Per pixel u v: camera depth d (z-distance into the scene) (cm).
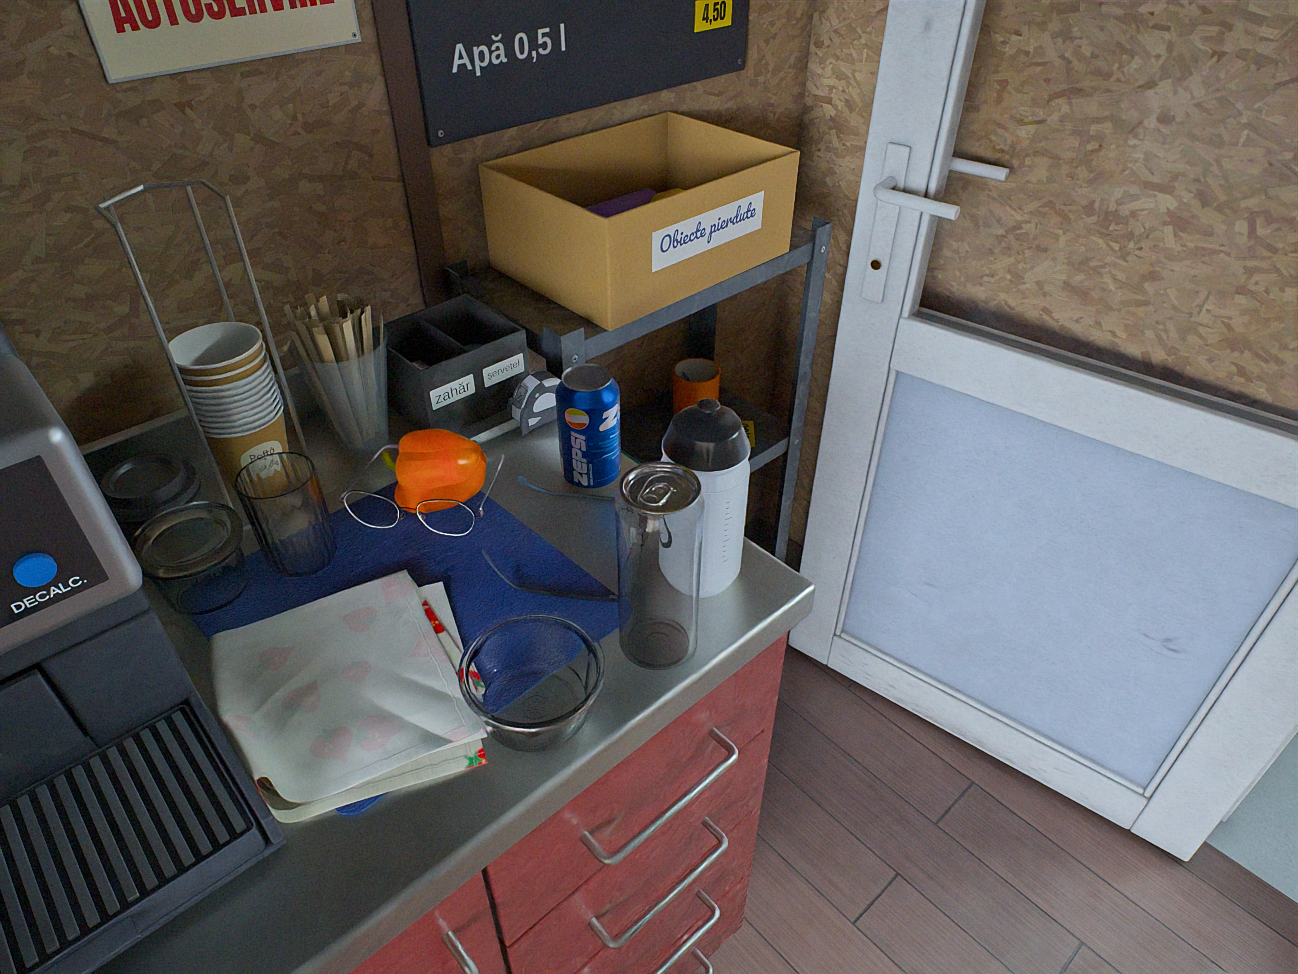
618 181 126.3
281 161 94.5
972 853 149.6
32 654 53.5
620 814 78.2
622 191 127.8
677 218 102.7
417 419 95.4
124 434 85.6
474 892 66.8
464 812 60.5
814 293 130.4
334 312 107.3
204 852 53.8
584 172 121.2
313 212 99.5
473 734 64.9
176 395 98.8
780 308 172.8
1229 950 137.0
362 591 75.9
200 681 69.4
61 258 84.7
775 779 160.7
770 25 134.4
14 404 40.4
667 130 128.3
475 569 78.9
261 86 89.6
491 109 107.4
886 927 139.8
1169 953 136.7
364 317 84.2
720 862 104.4
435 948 66.8
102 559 43.3
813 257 125.8
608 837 78.8
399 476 81.7
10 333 84.8
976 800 157.4
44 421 39.4
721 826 98.5
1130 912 141.7
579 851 76.1
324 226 101.2
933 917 141.1
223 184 91.6
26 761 56.3
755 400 182.7
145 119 84.0
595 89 116.4
